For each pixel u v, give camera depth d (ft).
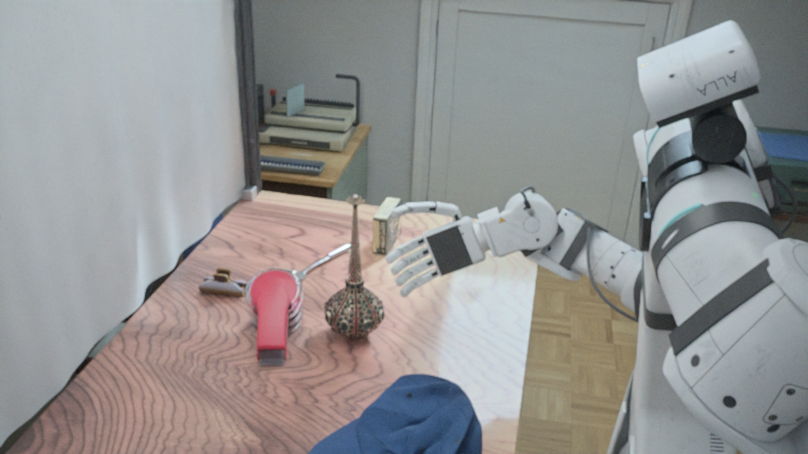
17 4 3.323
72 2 3.697
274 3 9.907
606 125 9.854
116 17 4.127
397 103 10.223
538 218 3.902
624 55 9.405
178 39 4.777
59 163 3.791
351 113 9.847
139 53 4.353
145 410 3.883
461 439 3.459
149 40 4.431
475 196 10.674
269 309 4.294
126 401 3.936
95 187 4.108
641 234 2.483
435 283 5.056
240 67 5.623
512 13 9.403
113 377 4.098
